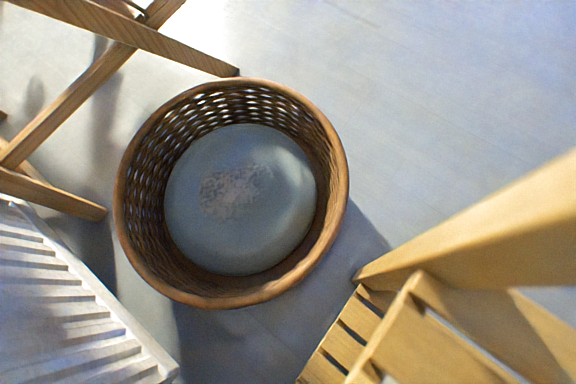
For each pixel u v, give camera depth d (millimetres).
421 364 182
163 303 620
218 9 872
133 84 816
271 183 607
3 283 334
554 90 678
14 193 497
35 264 402
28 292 341
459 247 137
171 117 630
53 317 335
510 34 739
